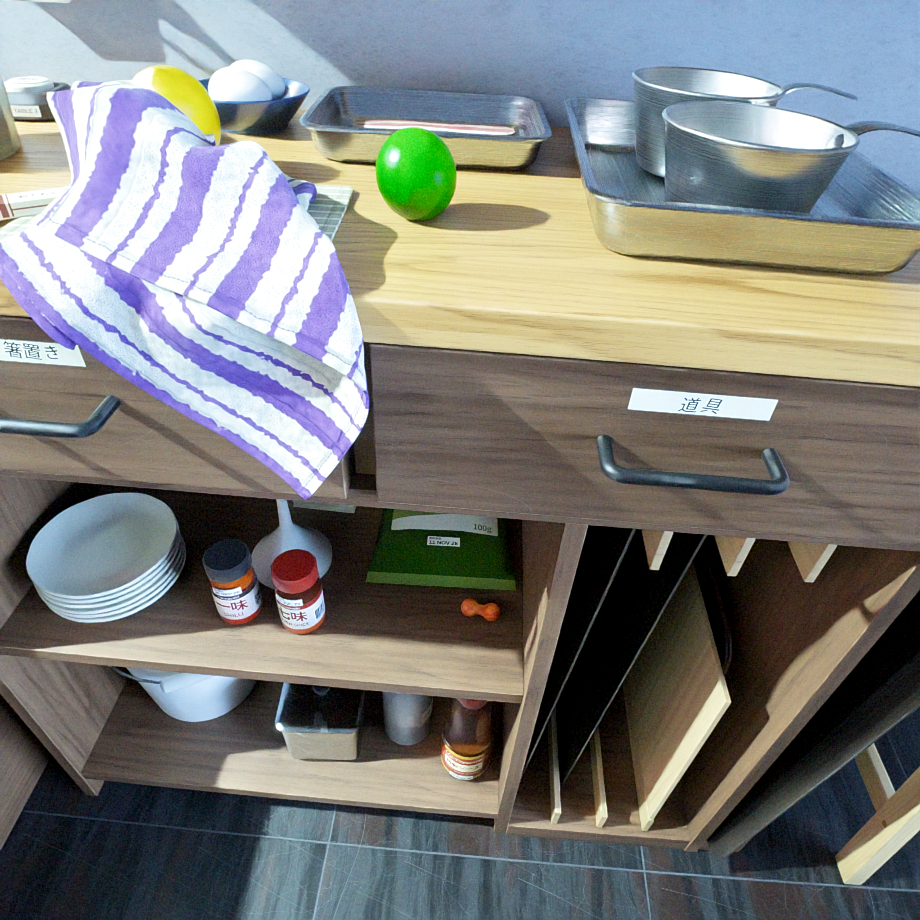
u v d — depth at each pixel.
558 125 0.682
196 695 0.872
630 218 0.393
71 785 0.930
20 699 0.740
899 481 0.425
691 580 0.785
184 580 0.763
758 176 0.381
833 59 0.624
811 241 0.395
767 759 0.708
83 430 0.397
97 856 0.862
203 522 0.836
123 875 0.847
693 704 0.744
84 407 0.431
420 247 0.414
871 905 0.862
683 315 0.360
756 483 0.388
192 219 0.369
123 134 0.359
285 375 0.392
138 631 0.707
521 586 0.782
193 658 0.685
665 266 0.411
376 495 0.469
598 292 0.377
